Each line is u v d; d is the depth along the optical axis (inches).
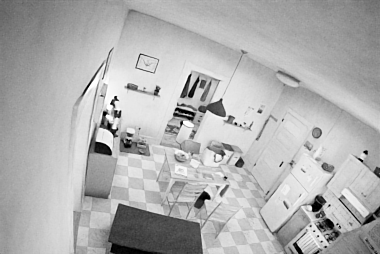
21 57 10.30
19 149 13.25
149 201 131.44
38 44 12.32
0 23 6.74
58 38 16.30
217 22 42.22
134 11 129.84
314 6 11.01
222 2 22.45
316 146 152.39
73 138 37.80
